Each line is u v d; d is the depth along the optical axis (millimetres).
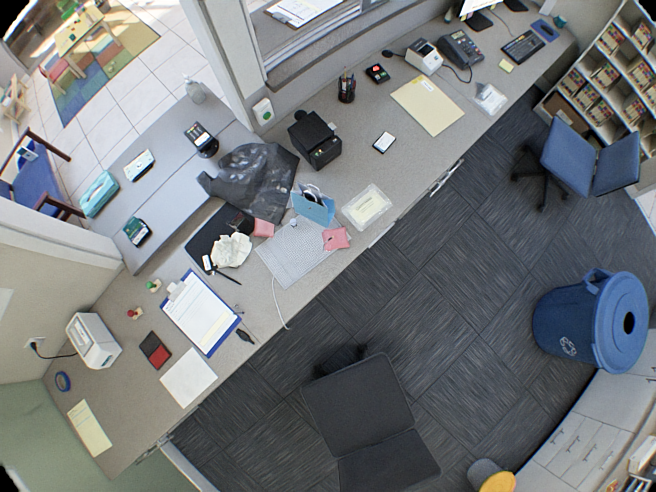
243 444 1835
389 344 1946
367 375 1476
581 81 1617
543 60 1488
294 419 1868
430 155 1363
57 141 2240
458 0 1503
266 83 1103
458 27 1512
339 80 1304
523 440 1808
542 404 1851
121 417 1169
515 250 2039
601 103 1591
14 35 2069
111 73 2346
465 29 1511
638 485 749
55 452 902
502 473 1510
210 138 1178
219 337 1233
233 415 1870
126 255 1235
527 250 2039
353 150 1367
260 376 1915
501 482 1501
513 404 1861
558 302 1685
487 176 2129
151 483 1351
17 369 936
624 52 1233
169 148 1316
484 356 1924
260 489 1776
